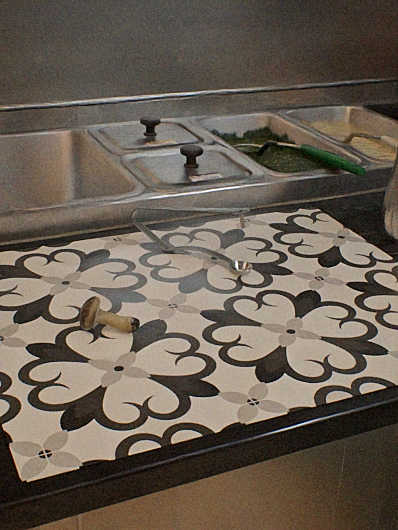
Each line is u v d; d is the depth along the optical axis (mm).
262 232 981
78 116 1260
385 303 821
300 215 1038
